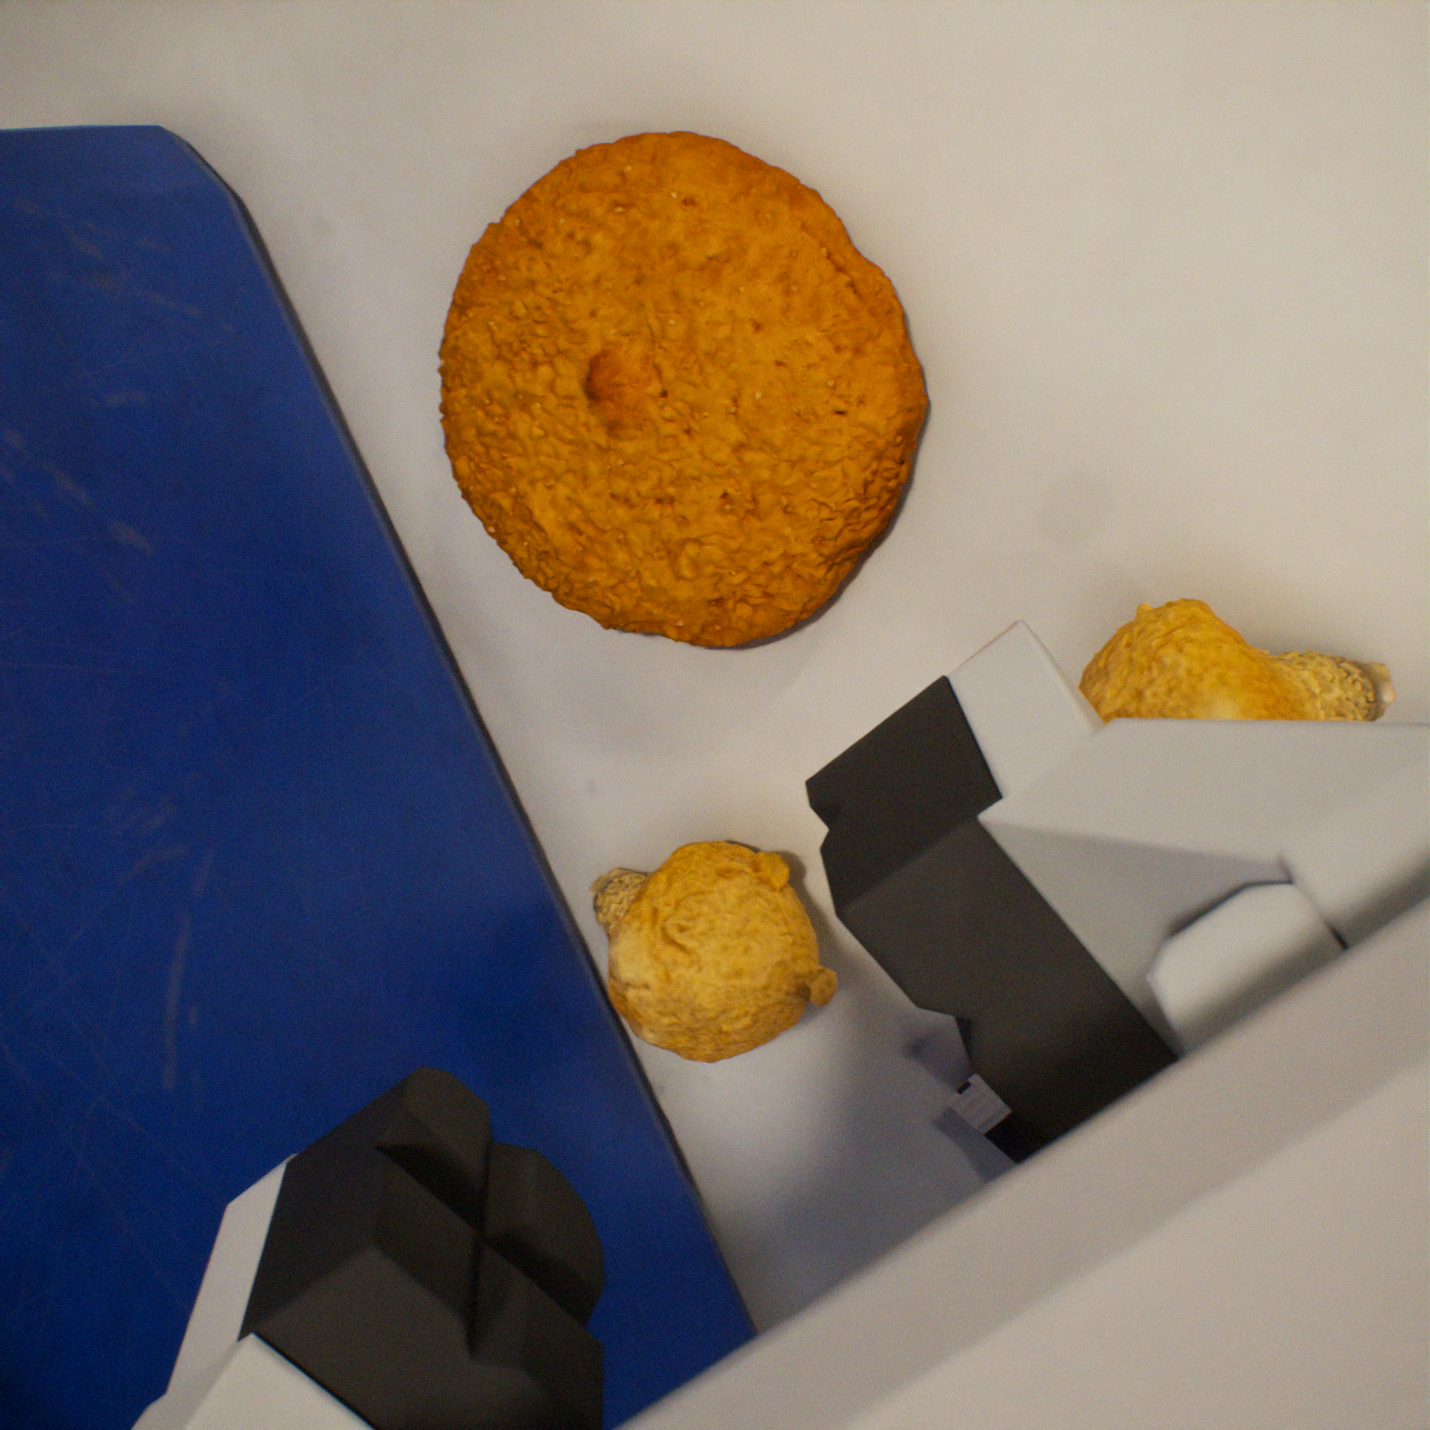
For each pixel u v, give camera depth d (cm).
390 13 22.8
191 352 22.3
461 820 25.1
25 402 19.3
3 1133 16.4
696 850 24.7
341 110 23.6
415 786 24.2
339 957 21.7
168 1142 18.3
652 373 21.6
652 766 26.0
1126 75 20.1
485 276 22.3
